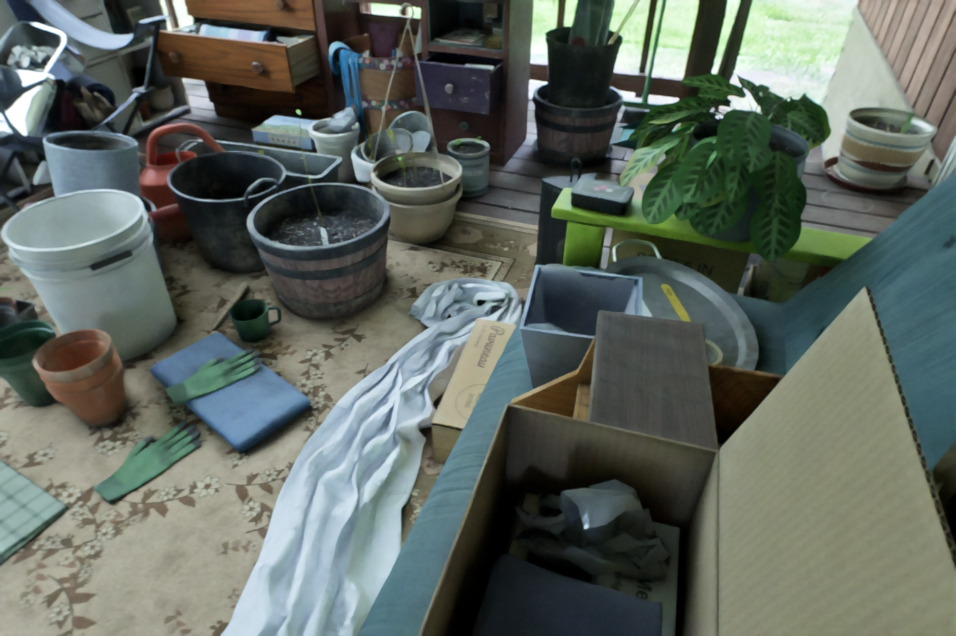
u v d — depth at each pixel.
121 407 1.443
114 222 1.647
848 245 1.145
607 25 2.484
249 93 2.847
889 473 0.278
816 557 0.304
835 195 2.414
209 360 1.564
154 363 1.602
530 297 0.871
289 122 2.474
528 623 0.418
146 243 1.542
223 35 2.539
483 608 0.420
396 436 1.400
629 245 1.364
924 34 3.005
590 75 2.373
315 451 1.375
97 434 1.413
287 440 1.404
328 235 1.769
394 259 2.003
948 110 2.491
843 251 1.128
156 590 1.124
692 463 0.492
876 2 4.135
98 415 1.400
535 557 0.562
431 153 2.117
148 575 1.146
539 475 0.556
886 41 3.661
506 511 0.604
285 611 1.086
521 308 1.805
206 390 1.471
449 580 0.410
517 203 2.332
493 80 2.289
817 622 0.284
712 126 1.142
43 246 1.569
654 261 1.206
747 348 1.008
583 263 1.297
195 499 1.279
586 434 0.508
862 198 2.397
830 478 0.320
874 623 0.251
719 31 2.534
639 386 0.653
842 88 4.529
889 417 0.294
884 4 3.911
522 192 2.404
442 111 2.535
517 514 0.538
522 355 1.023
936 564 0.233
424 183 2.031
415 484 1.314
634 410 0.625
